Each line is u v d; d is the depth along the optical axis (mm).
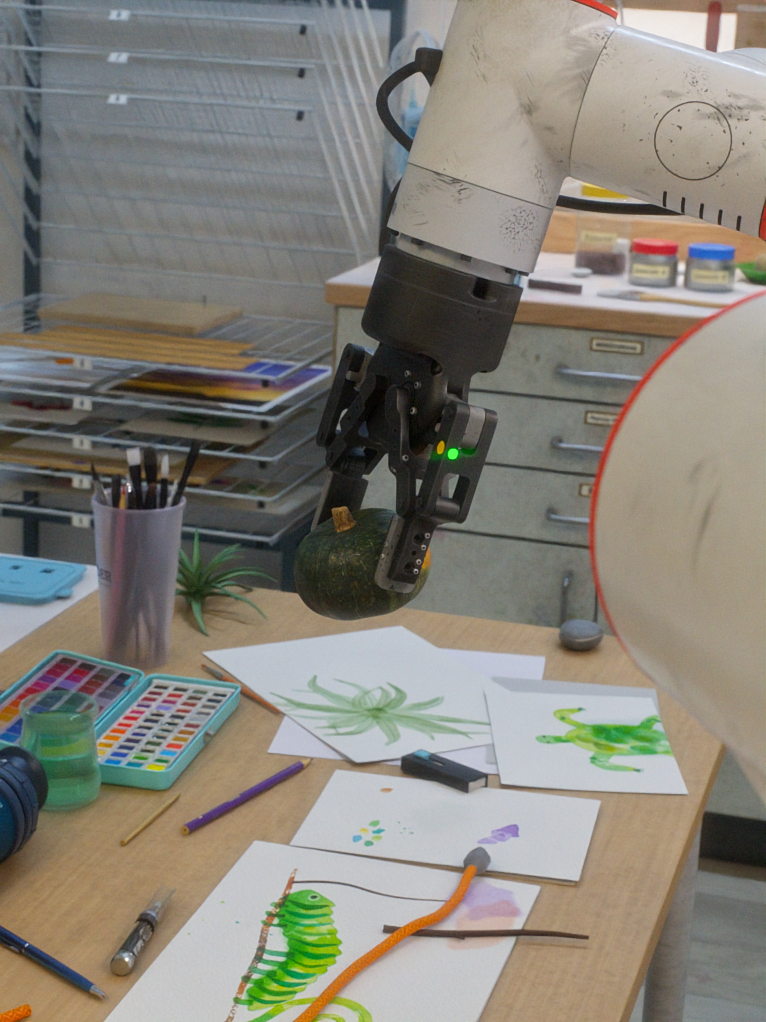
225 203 3791
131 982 1282
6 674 1808
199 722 1684
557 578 3182
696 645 445
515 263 1028
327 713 1749
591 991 1300
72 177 3864
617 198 3339
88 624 1952
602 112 990
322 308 3787
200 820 1511
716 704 445
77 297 3758
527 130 1007
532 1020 1260
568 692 1831
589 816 1556
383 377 1071
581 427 3114
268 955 1318
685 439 461
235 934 1343
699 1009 2807
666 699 1829
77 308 3645
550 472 3148
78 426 3654
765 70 993
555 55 996
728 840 3270
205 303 3717
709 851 3283
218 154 3772
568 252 3602
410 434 1044
